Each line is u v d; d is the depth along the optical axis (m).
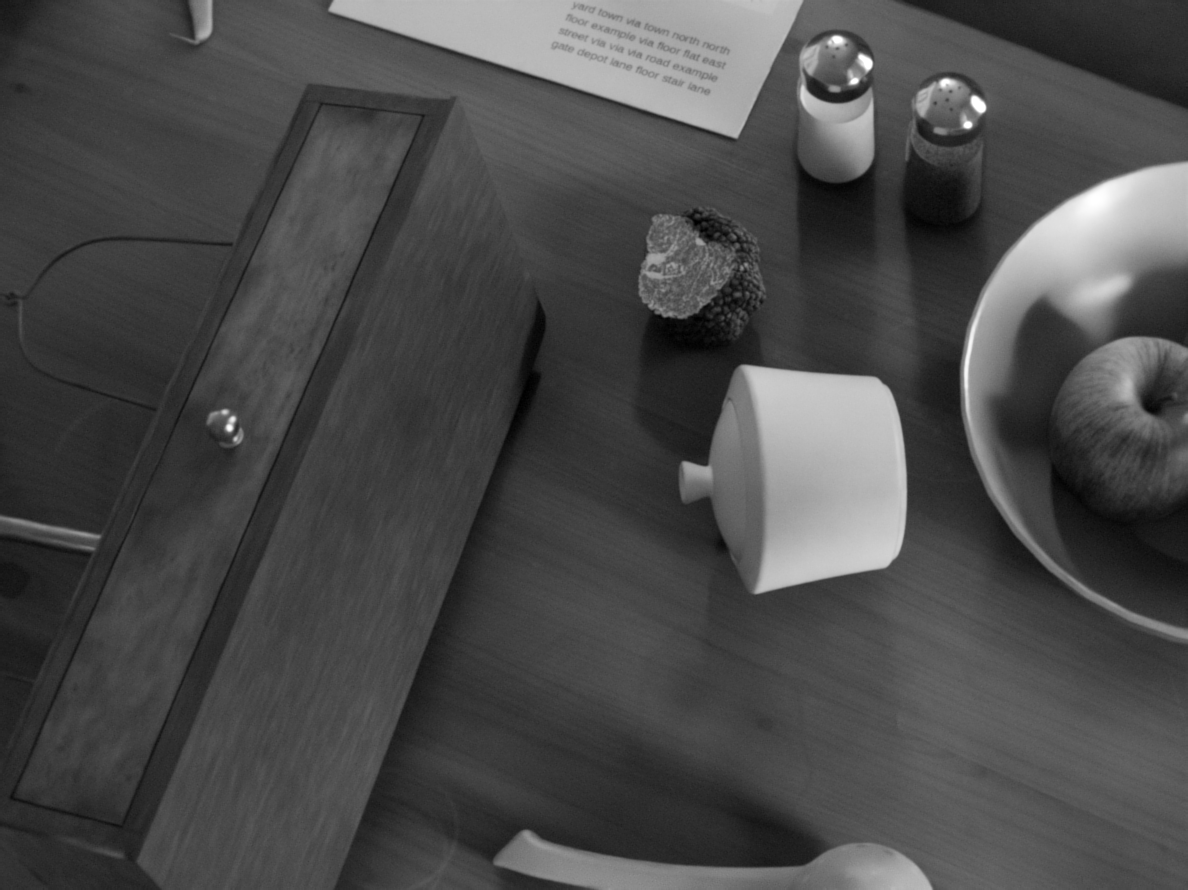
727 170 1.206
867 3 1.245
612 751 1.080
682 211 1.198
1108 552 1.088
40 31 1.273
